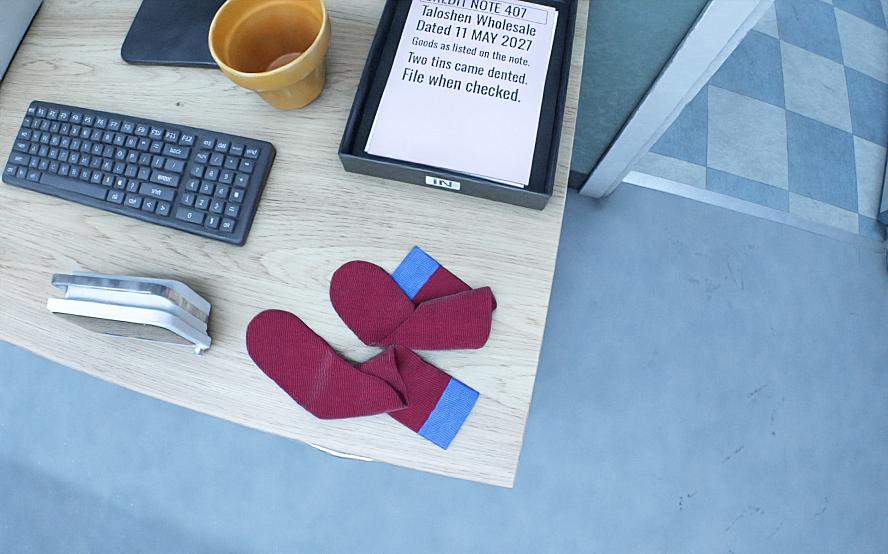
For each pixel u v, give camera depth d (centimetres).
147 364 58.5
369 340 59.0
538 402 128.9
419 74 65.8
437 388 58.1
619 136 106.3
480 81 65.7
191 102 66.2
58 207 62.8
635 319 133.7
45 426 124.8
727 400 128.9
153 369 58.4
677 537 120.9
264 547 119.8
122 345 58.9
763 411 128.1
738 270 136.8
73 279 47.3
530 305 60.6
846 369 130.5
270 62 66.0
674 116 95.0
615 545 120.7
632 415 128.2
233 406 57.6
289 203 63.0
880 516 120.2
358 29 68.7
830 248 138.7
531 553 120.5
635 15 72.2
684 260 137.3
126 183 61.6
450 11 68.2
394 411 57.5
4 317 59.3
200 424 126.5
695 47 73.2
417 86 65.4
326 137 65.0
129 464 123.5
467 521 122.3
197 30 67.3
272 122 65.5
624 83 90.0
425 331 57.7
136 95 66.6
